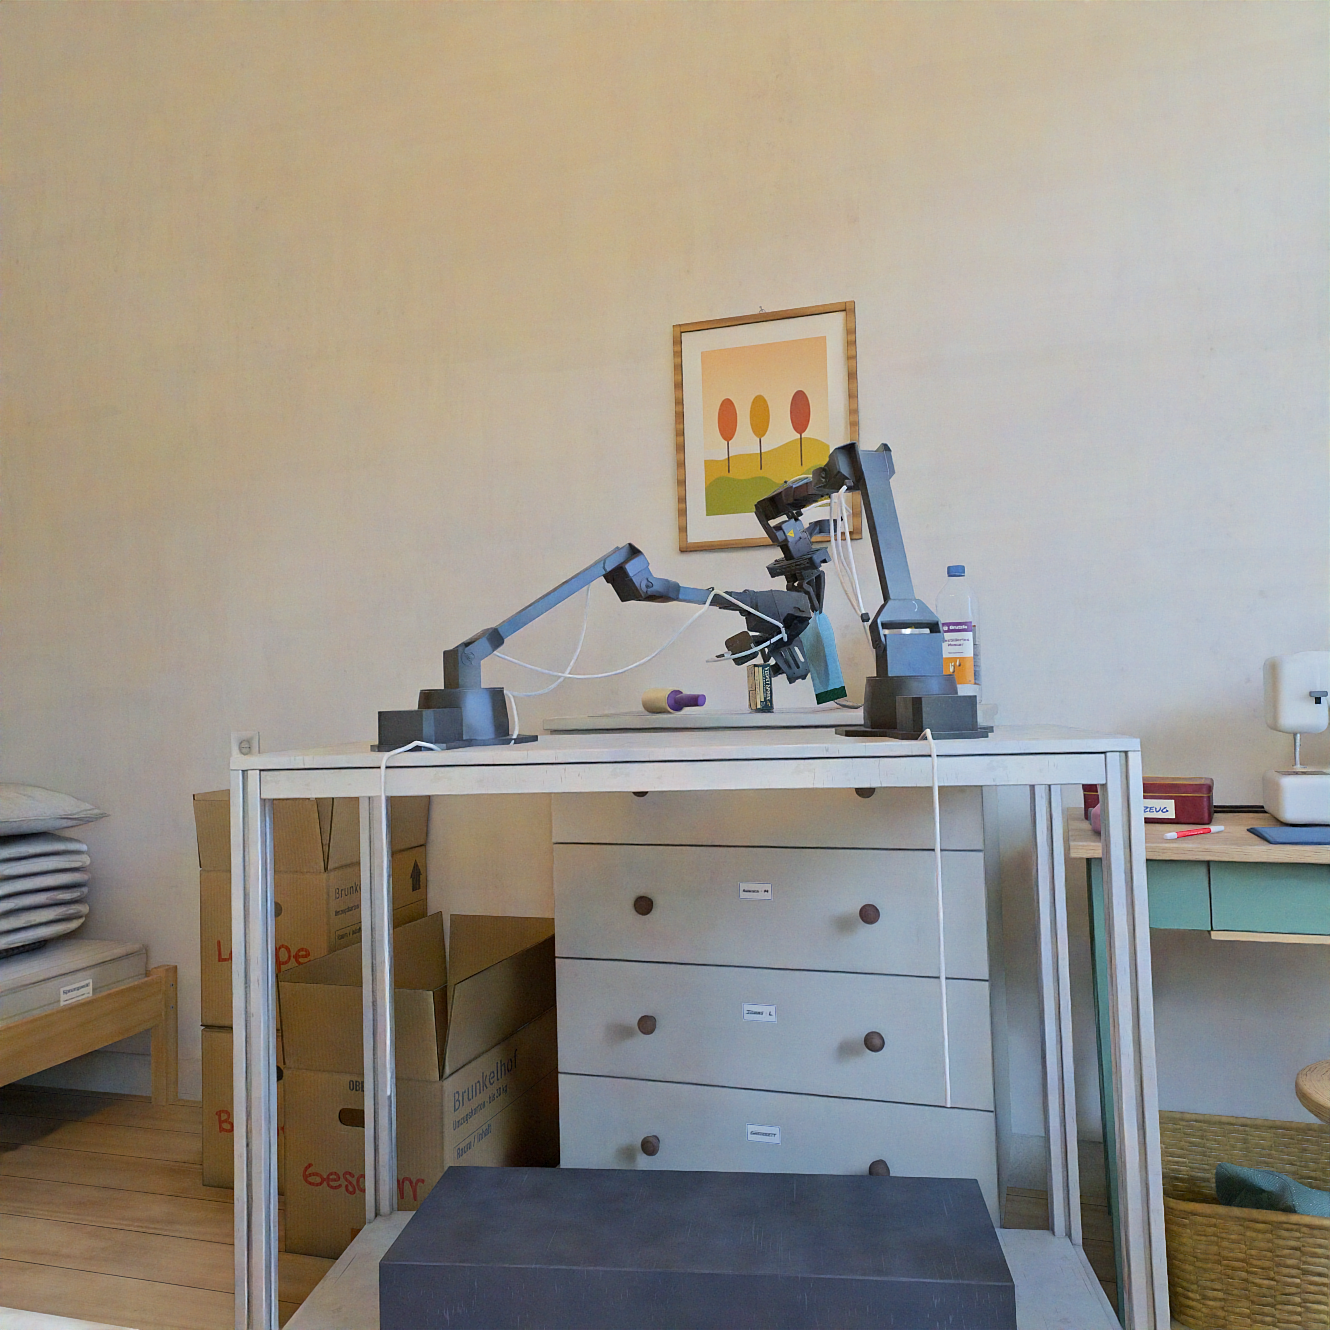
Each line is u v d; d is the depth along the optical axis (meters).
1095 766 1.384
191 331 3.017
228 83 2.991
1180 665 2.245
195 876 2.984
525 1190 1.767
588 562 2.648
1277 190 2.207
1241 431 2.218
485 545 2.733
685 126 2.590
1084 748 1.384
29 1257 2.159
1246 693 2.207
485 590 2.731
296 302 2.915
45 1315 0.198
